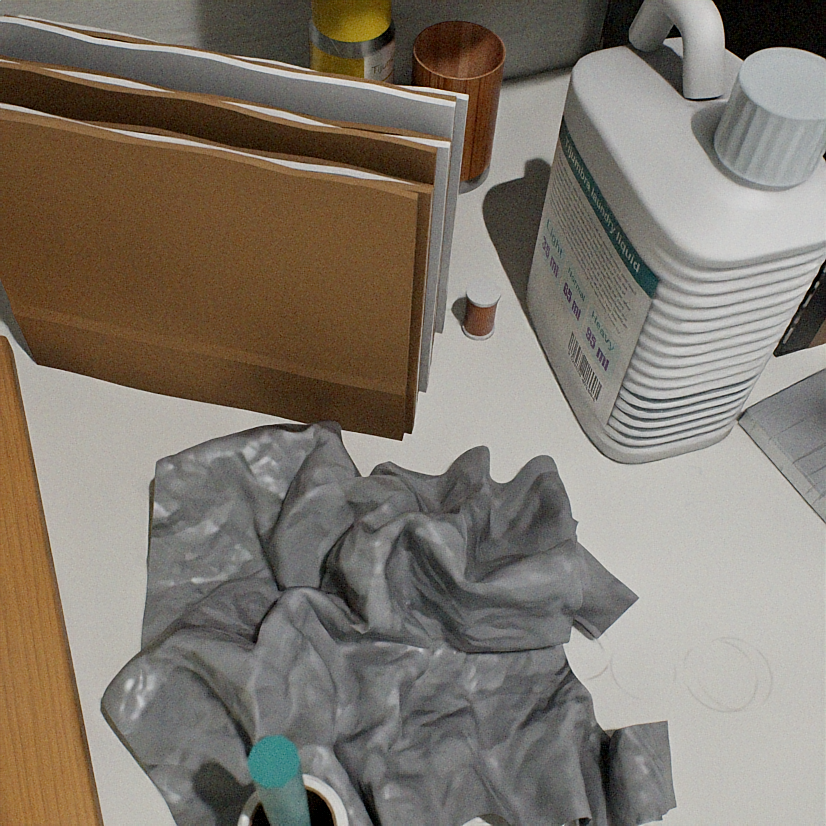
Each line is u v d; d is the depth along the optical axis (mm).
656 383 584
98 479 638
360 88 523
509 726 543
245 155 500
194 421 665
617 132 533
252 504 603
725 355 572
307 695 516
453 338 712
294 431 611
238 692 504
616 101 543
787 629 601
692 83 526
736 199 486
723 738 563
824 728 568
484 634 549
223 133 525
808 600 612
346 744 517
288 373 624
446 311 725
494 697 563
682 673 583
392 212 492
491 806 492
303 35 767
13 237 577
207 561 603
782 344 701
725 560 624
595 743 547
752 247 491
